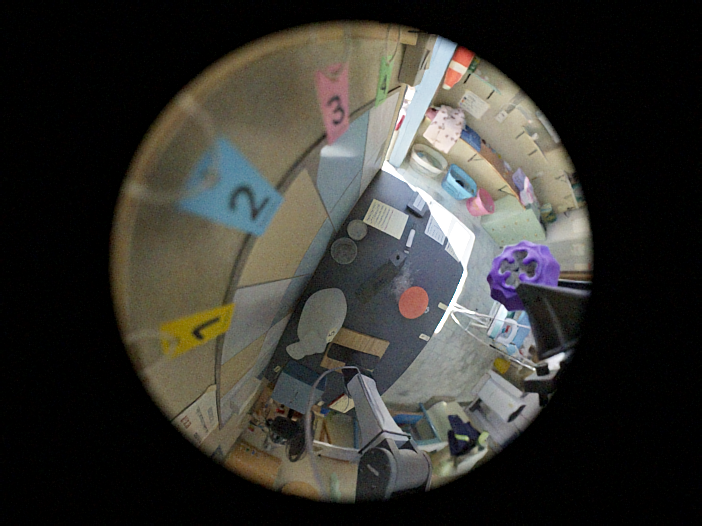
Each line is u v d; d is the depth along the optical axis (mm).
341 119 69
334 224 333
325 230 295
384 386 404
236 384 155
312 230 226
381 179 437
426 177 1335
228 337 109
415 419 953
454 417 691
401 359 410
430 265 424
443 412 870
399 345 413
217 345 93
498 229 1088
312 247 275
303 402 318
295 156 95
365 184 385
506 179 575
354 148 168
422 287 421
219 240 70
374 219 423
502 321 363
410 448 58
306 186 134
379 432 84
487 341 1254
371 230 429
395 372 407
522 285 61
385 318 417
